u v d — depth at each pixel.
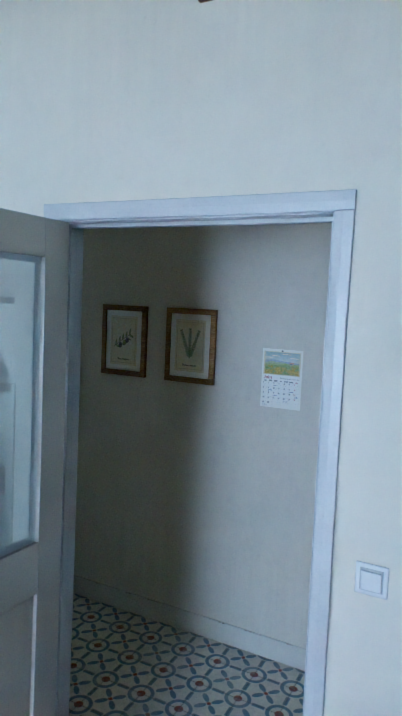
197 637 3.200
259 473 3.017
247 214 1.613
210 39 1.635
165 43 1.700
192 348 3.135
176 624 3.285
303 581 2.940
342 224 1.482
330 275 1.508
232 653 3.070
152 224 1.805
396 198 1.433
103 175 1.824
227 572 3.133
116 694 2.718
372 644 1.522
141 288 3.283
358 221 1.477
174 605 3.298
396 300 1.446
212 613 3.189
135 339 3.299
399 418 1.458
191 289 3.138
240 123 1.608
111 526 3.470
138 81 1.748
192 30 1.658
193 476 3.196
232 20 1.602
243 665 2.974
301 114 1.529
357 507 1.519
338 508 1.542
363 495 1.510
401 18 1.408
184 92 1.680
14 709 1.877
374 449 1.491
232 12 1.601
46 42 1.896
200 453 3.169
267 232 2.924
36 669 1.928
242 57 1.595
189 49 1.666
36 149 1.940
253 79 1.584
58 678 2.082
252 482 3.037
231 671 2.922
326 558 1.550
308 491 2.902
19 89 1.958
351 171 1.479
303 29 1.515
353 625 1.542
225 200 1.625
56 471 1.929
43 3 1.892
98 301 3.424
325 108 1.500
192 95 1.669
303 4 1.512
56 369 1.889
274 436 2.967
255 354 2.990
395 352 1.454
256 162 1.593
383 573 1.489
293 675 2.915
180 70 1.682
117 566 3.466
